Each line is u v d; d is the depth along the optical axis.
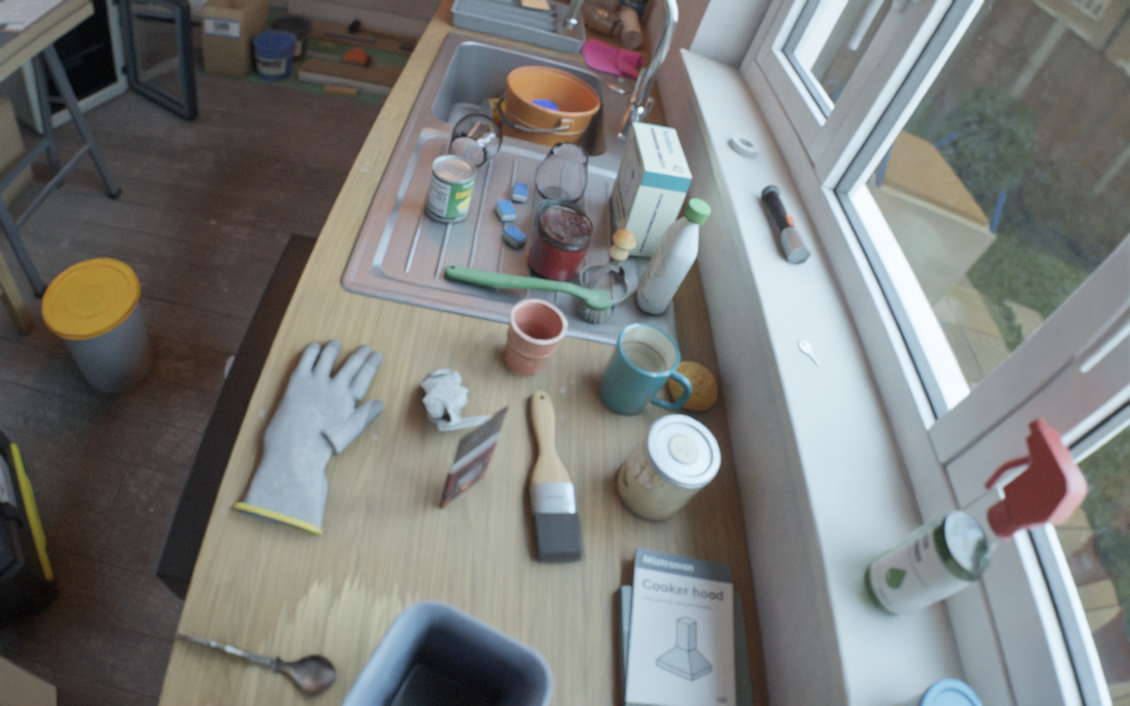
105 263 1.367
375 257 0.841
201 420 1.490
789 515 0.647
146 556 1.212
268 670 0.469
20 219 1.392
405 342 0.765
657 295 0.900
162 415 1.455
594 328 0.876
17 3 1.212
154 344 1.581
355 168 0.960
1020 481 0.400
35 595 0.981
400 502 0.624
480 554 0.614
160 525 1.272
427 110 1.131
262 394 0.652
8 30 1.123
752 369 0.804
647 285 0.903
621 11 1.771
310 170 2.279
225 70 2.519
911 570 0.469
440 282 0.855
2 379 1.320
